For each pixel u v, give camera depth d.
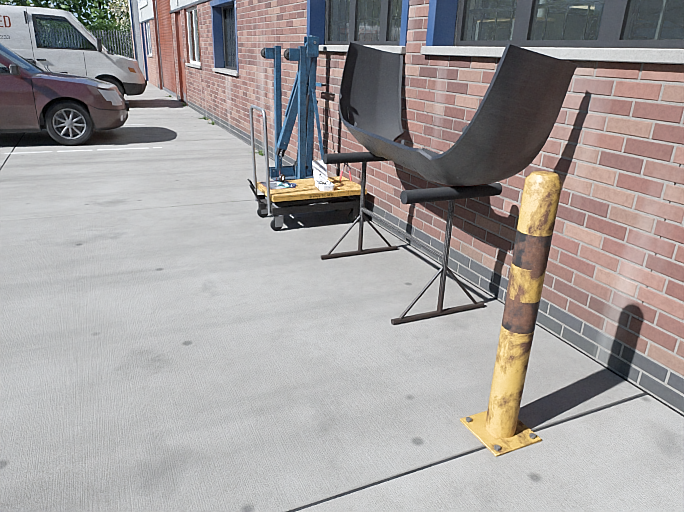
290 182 4.475
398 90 3.789
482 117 2.227
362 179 3.563
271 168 5.449
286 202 4.311
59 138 7.213
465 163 2.397
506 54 2.112
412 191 2.555
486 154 2.347
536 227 1.684
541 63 2.181
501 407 1.945
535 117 2.303
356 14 4.718
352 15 4.760
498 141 2.311
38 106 6.976
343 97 3.664
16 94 6.847
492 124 2.252
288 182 4.462
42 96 6.965
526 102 2.244
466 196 2.683
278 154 5.007
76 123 7.298
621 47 2.409
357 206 4.411
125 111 7.842
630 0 2.364
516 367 1.873
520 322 1.808
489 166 2.413
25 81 6.855
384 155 3.103
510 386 1.903
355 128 3.243
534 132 2.355
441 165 2.485
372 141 3.088
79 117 7.230
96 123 7.344
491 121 2.243
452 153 2.370
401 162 2.898
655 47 2.266
